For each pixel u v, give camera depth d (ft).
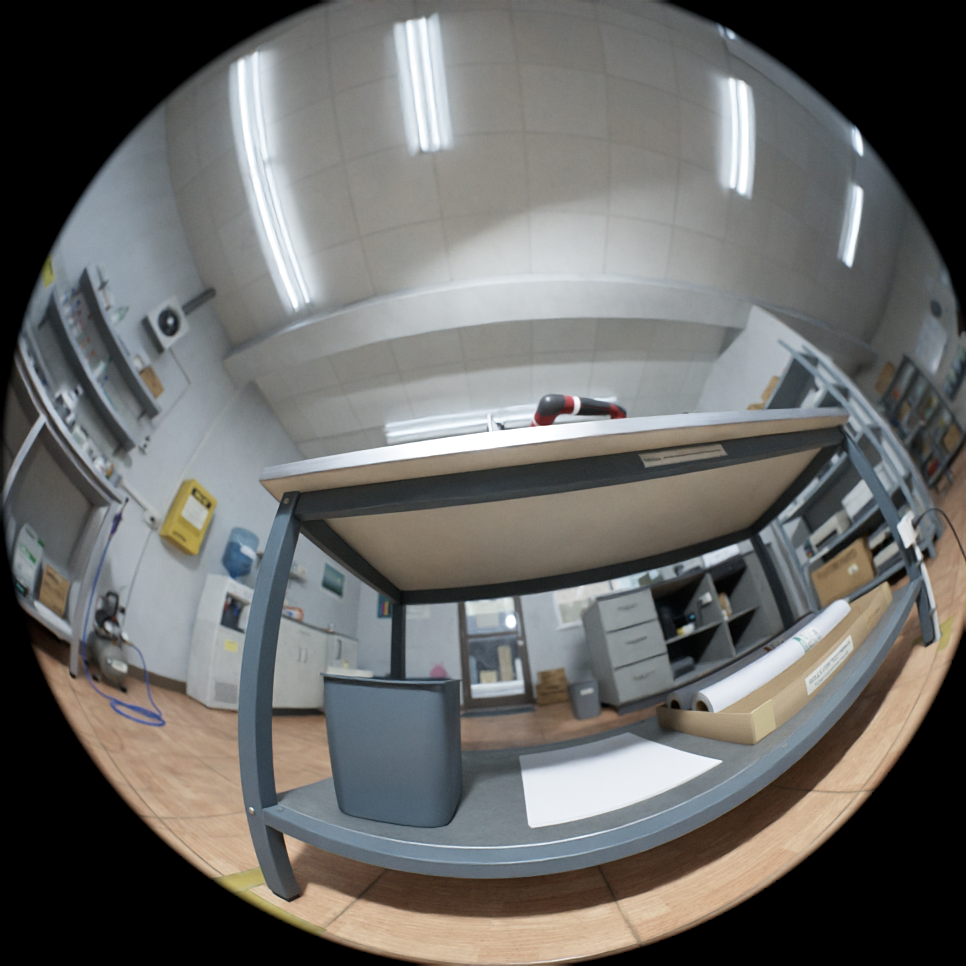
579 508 1.950
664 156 3.406
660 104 2.215
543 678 9.139
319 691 5.855
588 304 6.063
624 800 0.656
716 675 1.574
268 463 7.788
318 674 6.123
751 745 0.619
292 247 4.414
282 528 1.331
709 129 2.351
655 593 7.000
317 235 4.541
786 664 1.098
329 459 1.454
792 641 1.237
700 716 1.119
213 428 5.344
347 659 7.666
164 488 3.690
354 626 11.421
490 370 8.213
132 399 2.711
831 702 0.428
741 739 0.707
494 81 2.265
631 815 0.524
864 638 0.619
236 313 5.319
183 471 4.268
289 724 3.760
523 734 4.646
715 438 1.510
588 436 1.408
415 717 0.957
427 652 10.870
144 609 2.442
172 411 3.964
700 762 0.726
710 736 0.958
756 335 5.937
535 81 2.250
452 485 1.469
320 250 4.844
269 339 5.580
